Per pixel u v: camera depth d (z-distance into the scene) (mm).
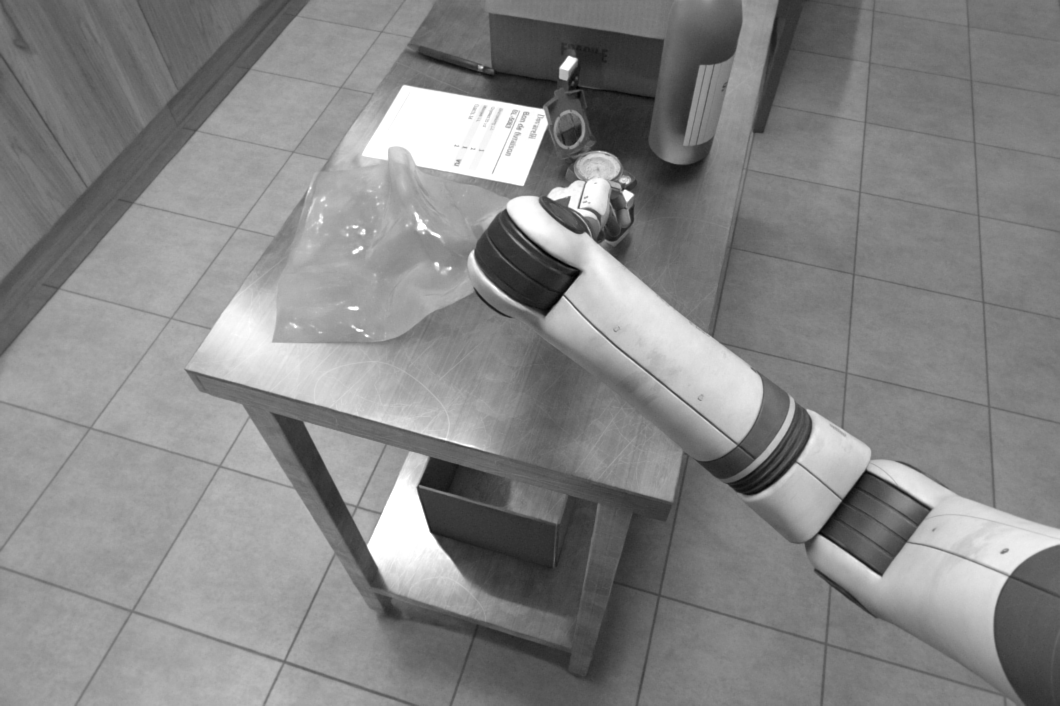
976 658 355
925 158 2266
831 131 2334
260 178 2181
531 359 761
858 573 472
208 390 774
